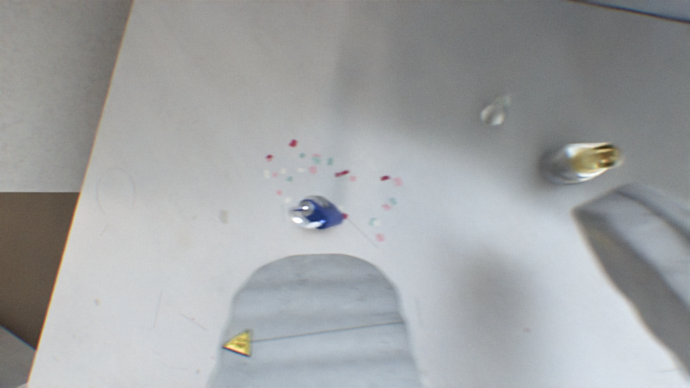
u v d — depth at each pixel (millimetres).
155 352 356
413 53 275
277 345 149
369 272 193
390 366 141
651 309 123
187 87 341
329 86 297
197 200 339
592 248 152
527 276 252
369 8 286
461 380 267
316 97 300
